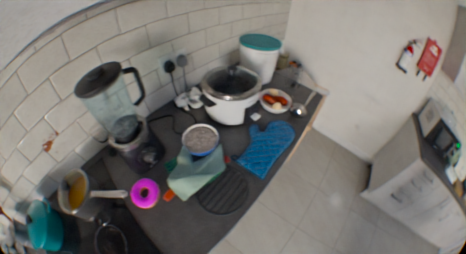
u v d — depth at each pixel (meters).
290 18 1.320
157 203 0.450
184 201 0.465
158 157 0.533
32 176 0.257
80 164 0.484
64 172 0.414
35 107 0.246
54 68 0.272
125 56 0.482
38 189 0.284
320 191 1.322
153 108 0.721
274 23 1.179
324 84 1.488
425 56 0.535
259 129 0.659
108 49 0.413
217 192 0.477
